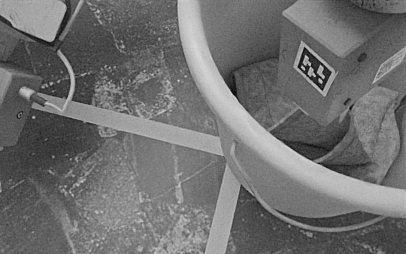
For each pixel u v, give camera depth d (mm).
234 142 268
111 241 504
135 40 596
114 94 568
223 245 501
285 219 309
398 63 295
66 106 382
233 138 269
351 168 470
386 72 291
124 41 596
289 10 243
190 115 557
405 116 509
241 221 510
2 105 373
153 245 502
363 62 248
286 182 339
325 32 232
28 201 520
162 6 615
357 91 279
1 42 381
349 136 376
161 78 576
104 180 529
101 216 514
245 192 522
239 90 500
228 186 525
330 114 276
